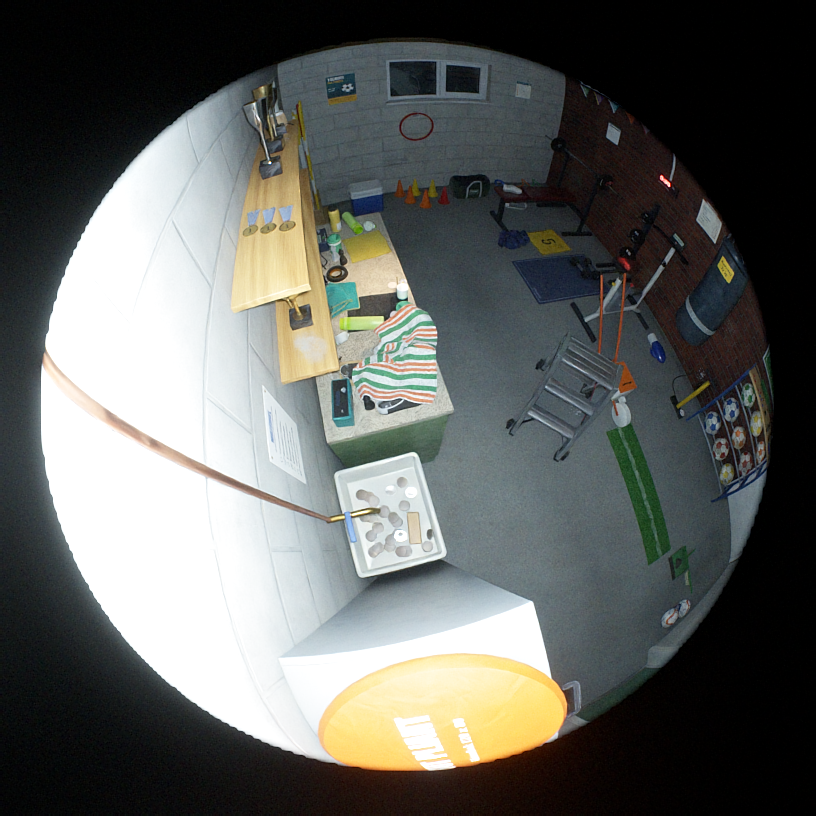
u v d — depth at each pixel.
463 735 0.309
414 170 3.490
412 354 1.531
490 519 2.204
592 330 2.829
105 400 0.249
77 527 0.149
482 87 2.441
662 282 2.629
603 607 1.875
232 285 0.731
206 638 0.283
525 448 2.400
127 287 0.302
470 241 3.297
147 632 0.181
